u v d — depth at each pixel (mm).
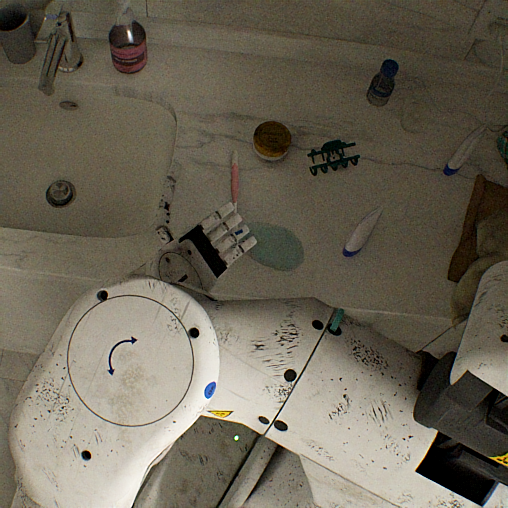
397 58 1144
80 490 387
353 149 1112
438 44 1115
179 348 381
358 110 1147
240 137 1101
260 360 395
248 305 418
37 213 1190
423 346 1236
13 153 1237
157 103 1146
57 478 389
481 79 1169
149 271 683
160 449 383
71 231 1182
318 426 391
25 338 1503
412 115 1134
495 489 374
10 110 1203
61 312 1246
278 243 1028
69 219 1192
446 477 557
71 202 1204
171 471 1324
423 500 387
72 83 1122
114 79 1128
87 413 382
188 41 1154
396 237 1052
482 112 1174
